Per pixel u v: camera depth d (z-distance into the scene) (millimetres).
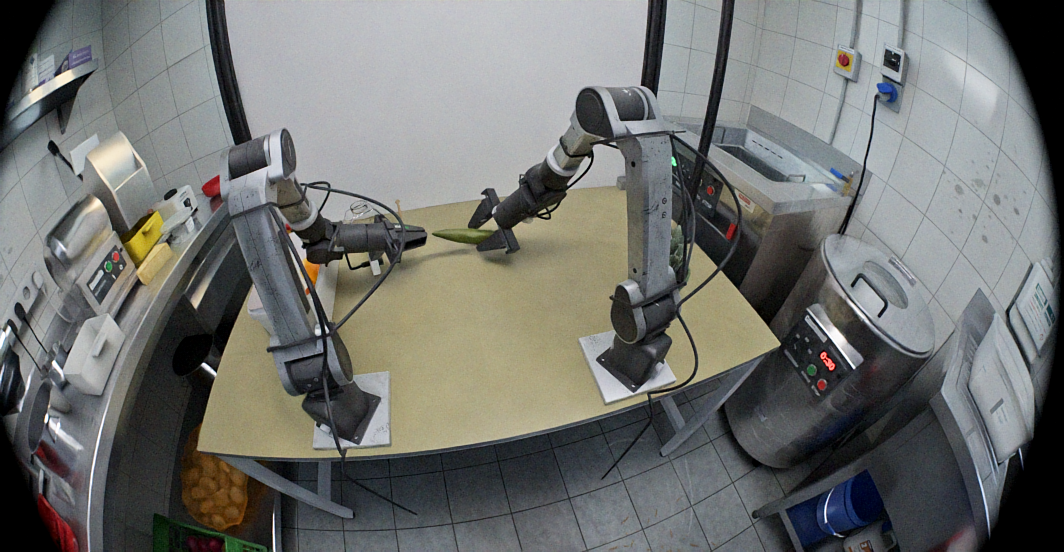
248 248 289
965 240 332
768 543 676
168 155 723
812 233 791
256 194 277
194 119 704
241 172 290
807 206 692
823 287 610
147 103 554
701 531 783
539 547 808
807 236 791
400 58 666
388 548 772
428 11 605
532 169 595
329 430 396
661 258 405
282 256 312
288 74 598
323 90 658
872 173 702
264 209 285
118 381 269
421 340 590
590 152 496
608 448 1072
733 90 1177
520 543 819
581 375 534
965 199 309
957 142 288
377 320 624
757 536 712
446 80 734
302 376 350
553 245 806
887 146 605
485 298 673
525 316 636
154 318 424
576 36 718
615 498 925
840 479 460
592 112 358
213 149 806
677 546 759
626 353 483
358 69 653
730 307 639
